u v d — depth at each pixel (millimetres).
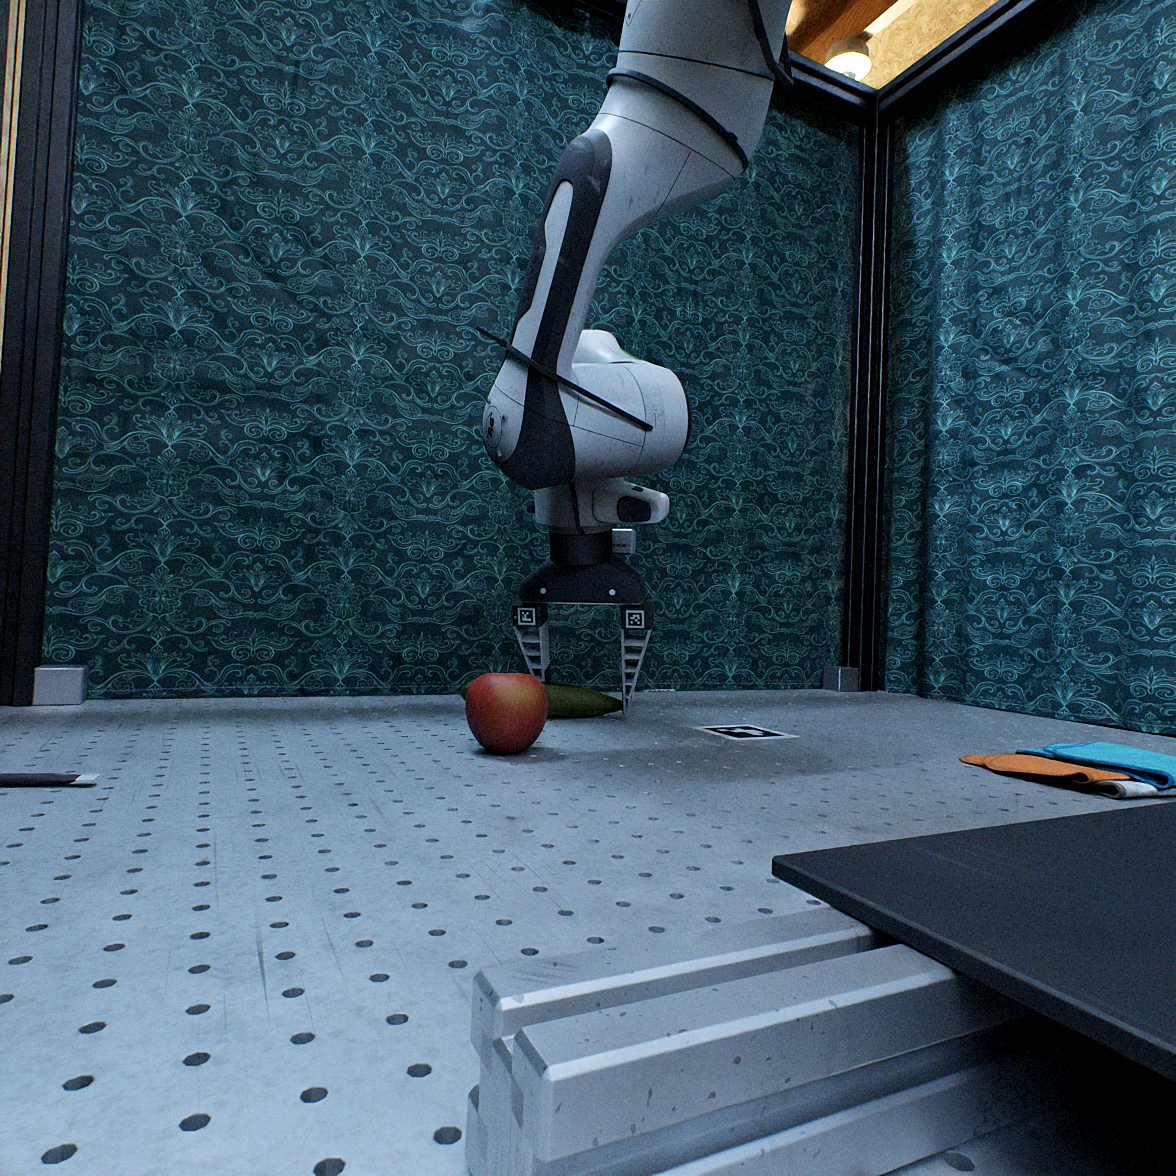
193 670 841
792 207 1209
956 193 1142
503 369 600
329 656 893
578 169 523
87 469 785
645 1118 136
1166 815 297
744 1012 150
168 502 826
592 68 1058
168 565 826
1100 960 166
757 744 684
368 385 920
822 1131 155
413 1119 175
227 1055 196
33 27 730
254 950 254
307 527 889
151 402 816
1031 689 1001
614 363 650
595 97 1058
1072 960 166
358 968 245
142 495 810
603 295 1059
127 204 807
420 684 946
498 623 979
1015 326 1050
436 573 956
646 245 1098
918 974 169
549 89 1033
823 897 208
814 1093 163
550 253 548
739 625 1162
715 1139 149
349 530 905
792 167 1211
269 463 878
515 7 1001
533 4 1018
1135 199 920
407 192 950
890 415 1247
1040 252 1022
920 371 1193
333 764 533
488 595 973
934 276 1173
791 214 1208
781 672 1183
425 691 949
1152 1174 168
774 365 1192
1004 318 1064
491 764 555
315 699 851
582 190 521
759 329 1181
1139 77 922
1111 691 924
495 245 982
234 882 312
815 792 510
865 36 1901
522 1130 135
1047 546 992
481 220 977
